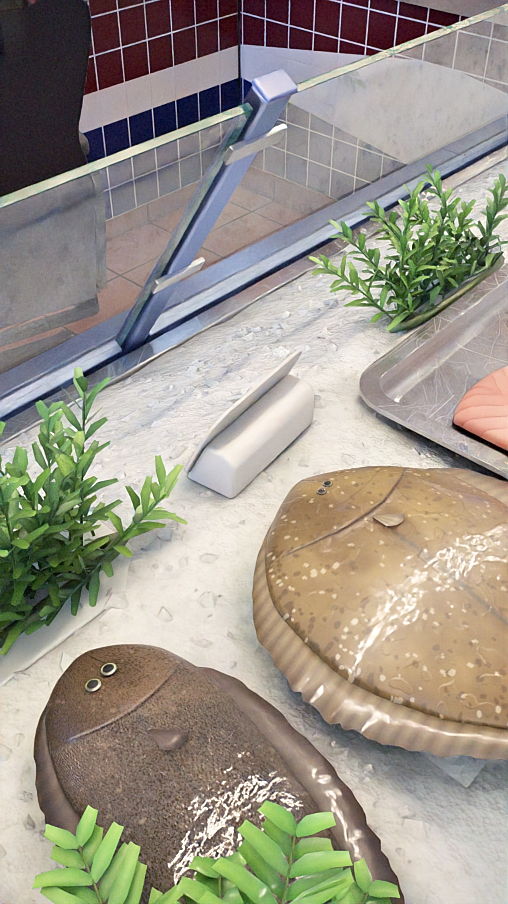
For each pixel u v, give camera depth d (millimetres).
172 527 520
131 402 695
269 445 555
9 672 448
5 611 444
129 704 393
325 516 477
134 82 2625
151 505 509
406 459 569
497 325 693
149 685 401
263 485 551
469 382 637
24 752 414
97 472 584
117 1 2453
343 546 461
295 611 441
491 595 440
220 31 2782
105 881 293
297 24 2674
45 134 1418
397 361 624
